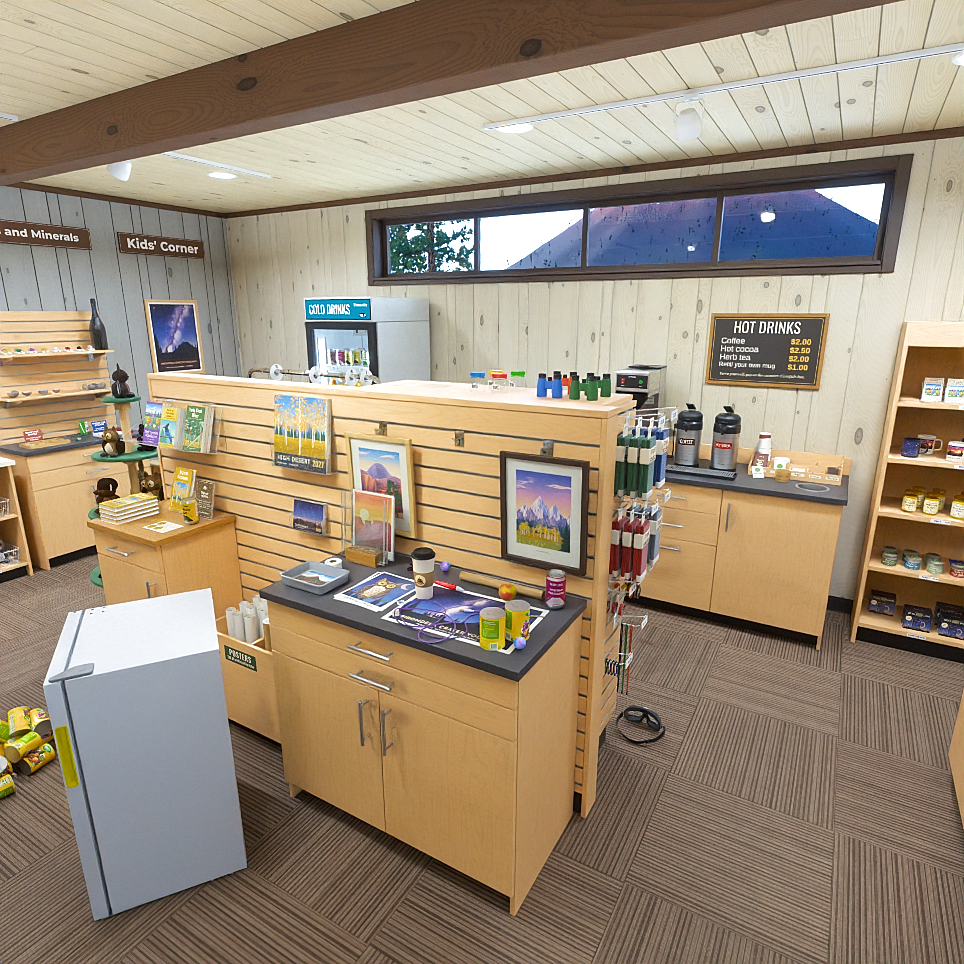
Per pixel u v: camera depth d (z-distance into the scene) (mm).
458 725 1864
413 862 2153
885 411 3577
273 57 2181
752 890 2049
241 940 1886
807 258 3702
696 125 2589
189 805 1971
